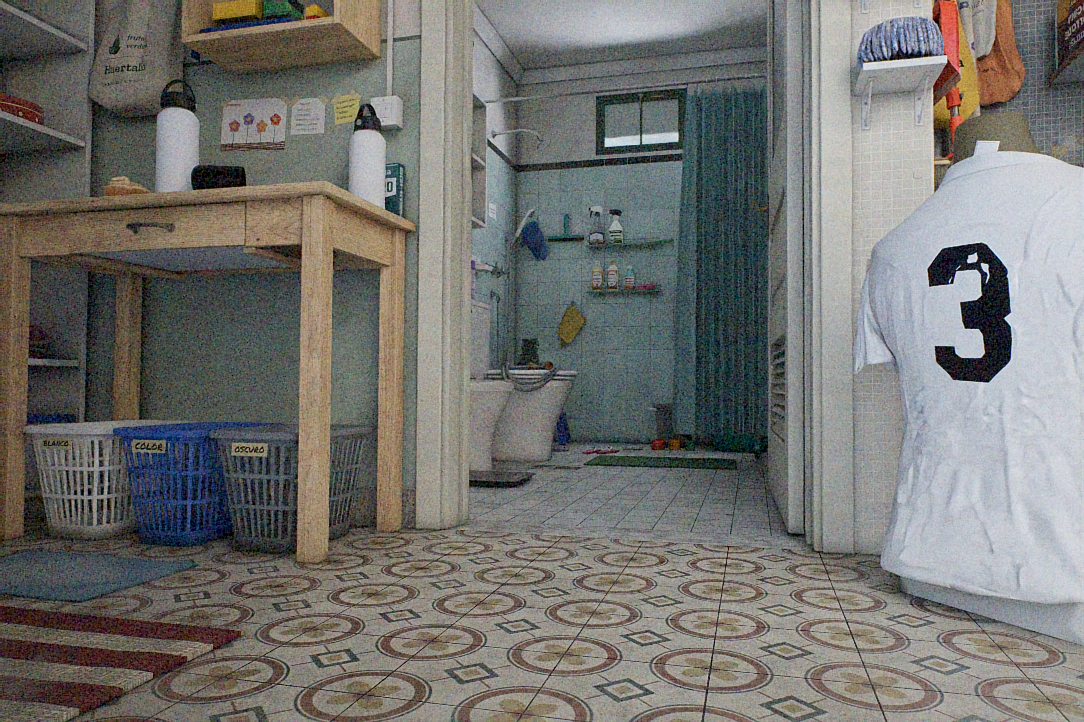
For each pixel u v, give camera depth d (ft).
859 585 4.712
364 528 6.466
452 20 6.582
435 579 4.793
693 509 7.566
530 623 3.921
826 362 5.664
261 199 5.442
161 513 6.108
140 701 2.933
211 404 7.091
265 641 3.623
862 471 5.625
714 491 8.865
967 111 7.013
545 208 16.766
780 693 3.048
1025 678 3.221
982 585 3.921
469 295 6.956
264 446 5.373
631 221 16.265
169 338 7.234
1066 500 3.767
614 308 16.299
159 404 7.239
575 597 4.406
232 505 5.535
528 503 7.883
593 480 9.817
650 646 3.587
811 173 5.843
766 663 3.377
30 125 6.815
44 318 7.436
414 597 4.386
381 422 6.362
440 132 6.526
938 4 6.039
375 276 6.698
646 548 5.743
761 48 15.509
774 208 7.958
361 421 6.689
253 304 7.009
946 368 4.243
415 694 3.016
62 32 7.133
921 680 3.192
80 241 5.840
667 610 4.163
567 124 16.698
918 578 4.211
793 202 6.317
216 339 7.099
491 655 3.455
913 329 4.421
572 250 16.578
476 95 12.642
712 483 9.590
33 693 2.950
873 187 5.668
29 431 5.901
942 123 6.980
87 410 7.453
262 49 6.589
